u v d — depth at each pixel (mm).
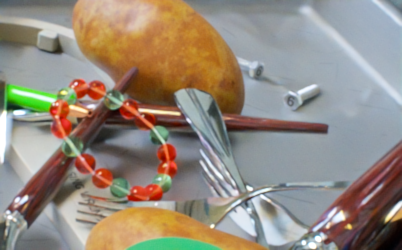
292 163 614
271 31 768
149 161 594
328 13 781
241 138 630
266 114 660
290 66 723
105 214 522
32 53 685
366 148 641
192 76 603
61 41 689
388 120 676
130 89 615
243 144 625
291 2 803
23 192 508
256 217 512
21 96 576
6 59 673
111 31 605
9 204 506
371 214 288
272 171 604
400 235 301
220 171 596
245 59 722
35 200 507
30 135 576
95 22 610
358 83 716
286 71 715
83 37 615
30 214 502
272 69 715
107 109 565
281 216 527
